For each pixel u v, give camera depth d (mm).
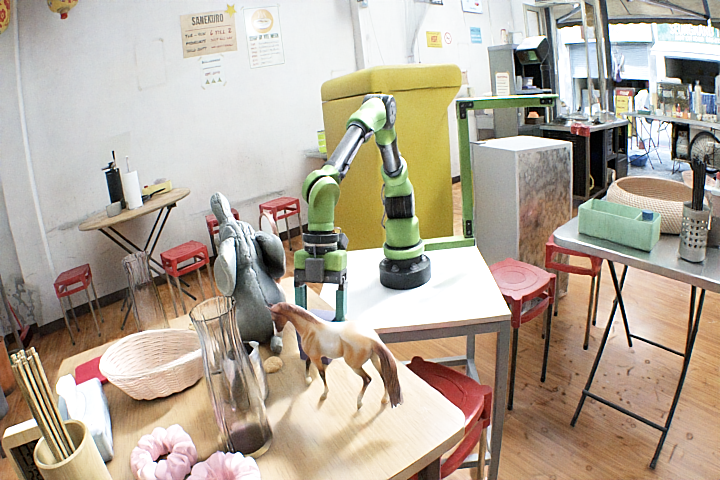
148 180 3325
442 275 1231
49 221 2846
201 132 3520
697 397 1235
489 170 2152
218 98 3543
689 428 1121
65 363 826
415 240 1182
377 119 871
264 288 809
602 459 1187
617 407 1240
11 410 1842
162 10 3053
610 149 3887
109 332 2763
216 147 3630
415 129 2296
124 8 2849
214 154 3633
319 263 706
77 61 2720
